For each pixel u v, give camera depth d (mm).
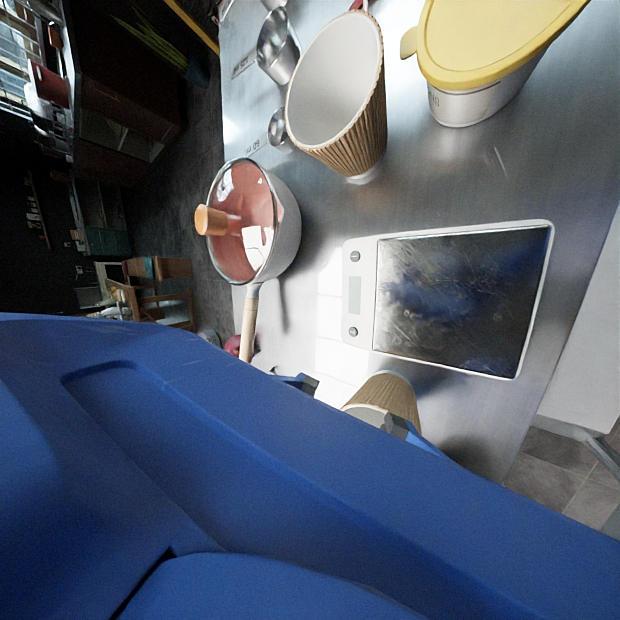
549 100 137
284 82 273
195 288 2408
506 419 197
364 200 246
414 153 201
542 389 175
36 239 3144
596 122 126
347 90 182
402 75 190
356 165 200
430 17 122
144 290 4264
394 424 88
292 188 310
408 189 213
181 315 2945
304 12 236
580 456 644
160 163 2415
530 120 145
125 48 1310
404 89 192
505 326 162
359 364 301
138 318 1811
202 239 2056
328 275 303
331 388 346
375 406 178
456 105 147
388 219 233
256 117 325
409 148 203
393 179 220
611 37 113
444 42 121
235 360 73
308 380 107
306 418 52
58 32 1245
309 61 154
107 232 3657
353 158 184
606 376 440
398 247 205
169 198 2424
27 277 3123
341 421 57
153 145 2191
